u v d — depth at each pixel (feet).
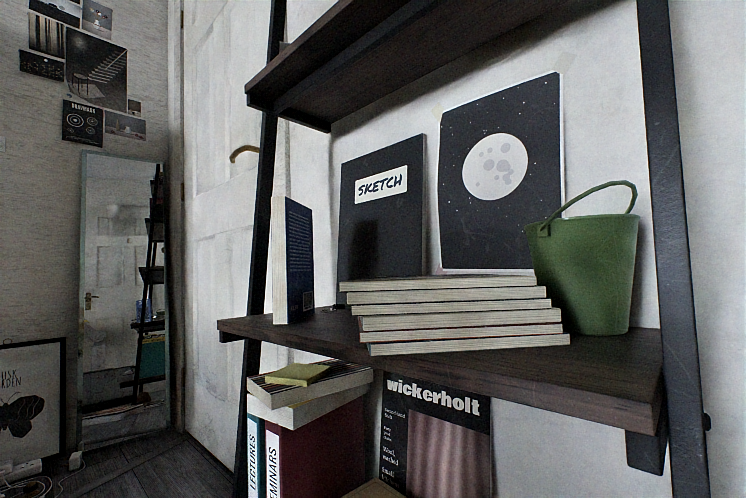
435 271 1.800
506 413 1.524
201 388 4.157
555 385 0.619
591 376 0.659
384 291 0.934
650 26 0.730
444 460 1.664
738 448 1.029
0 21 4.043
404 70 1.727
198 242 4.402
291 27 2.832
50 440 3.989
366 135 2.183
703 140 1.093
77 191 4.458
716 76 1.075
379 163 2.038
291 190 2.793
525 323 0.922
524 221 1.466
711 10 1.085
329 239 2.433
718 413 1.060
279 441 1.560
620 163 1.245
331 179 2.428
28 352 3.990
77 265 4.412
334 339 1.108
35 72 4.229
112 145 4.765
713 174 1.076
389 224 1.928
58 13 4.423
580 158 1.336
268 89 1.861
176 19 4.902
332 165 2.422
